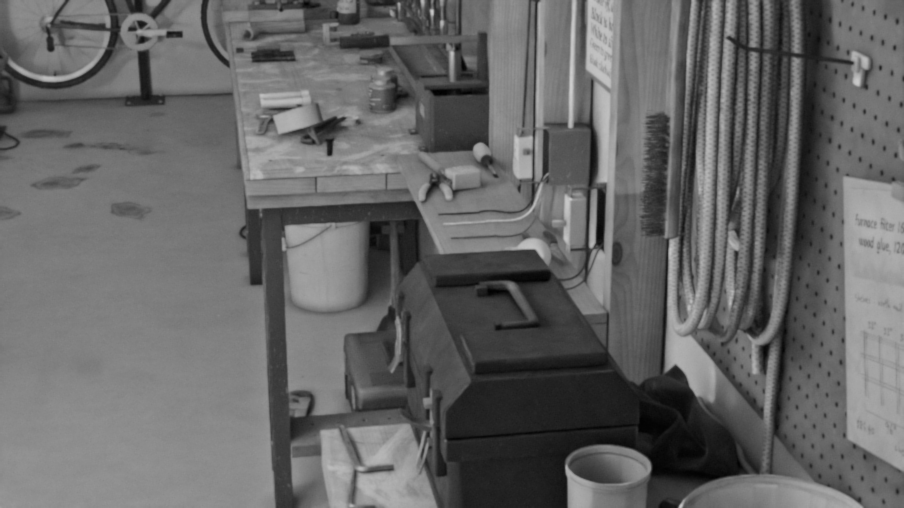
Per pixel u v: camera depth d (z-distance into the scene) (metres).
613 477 1.647
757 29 1.563
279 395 3.367
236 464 3.724
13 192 5.992
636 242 2.211
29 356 4.383
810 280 1.643
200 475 3.668
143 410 4.027
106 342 4.486
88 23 7.179
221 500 3.547
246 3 5.032
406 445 1.969
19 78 7.147
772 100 1.591
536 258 1.939
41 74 7.503
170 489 3.599
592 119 2.640
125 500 3.547
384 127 3.479
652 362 2.283
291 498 3.459
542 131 2.624
